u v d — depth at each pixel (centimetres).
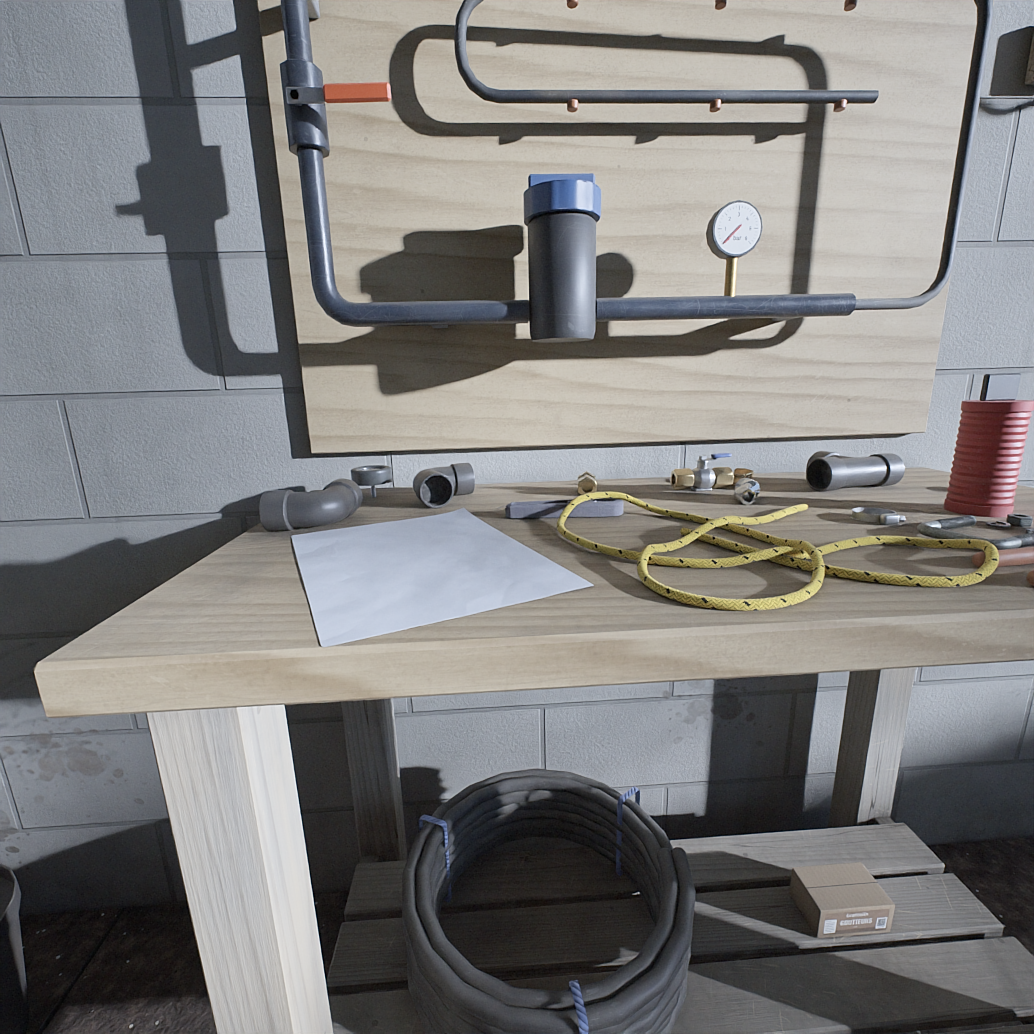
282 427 85.4
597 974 71.4
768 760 106.8
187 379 82.8
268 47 71.7
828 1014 66.2
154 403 83.4
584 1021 54.1
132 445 84.7
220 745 38.1
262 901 41.6
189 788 38.8
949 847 113.9
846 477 73.1
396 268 79.2
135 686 33.4
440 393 83.9
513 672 34.8
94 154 74.9
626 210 79.3
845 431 89.5
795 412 88.2
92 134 74.3
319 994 50.6
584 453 89.5
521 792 89.3
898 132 79.0
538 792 89.5
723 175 78.9
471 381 83.8
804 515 62.6
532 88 74.7
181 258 78.7
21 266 77.7
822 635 35.6
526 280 80.7
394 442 85.3
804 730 105.6
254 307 80.9
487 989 58.0
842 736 100.4
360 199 76.7
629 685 100.7
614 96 71.6
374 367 82.4
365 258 78.6
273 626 37.2
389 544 55.3
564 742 102.9
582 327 71.3
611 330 83.3
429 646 34.2
